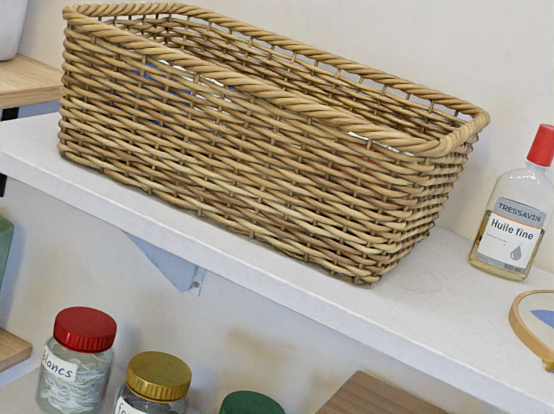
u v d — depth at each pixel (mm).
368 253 631
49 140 757
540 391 573
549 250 792
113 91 678
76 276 1026
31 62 967
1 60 933
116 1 928
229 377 965
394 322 609
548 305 692
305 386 927
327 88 813
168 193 698
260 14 862
